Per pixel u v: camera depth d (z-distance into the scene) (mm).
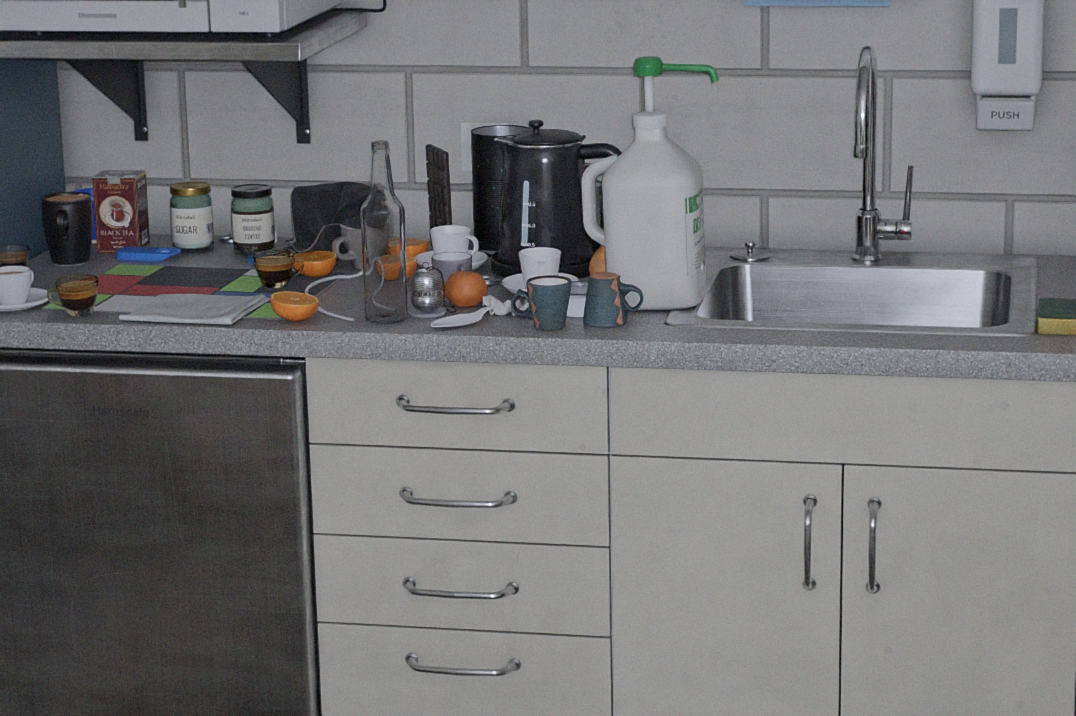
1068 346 3517
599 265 3883
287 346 3696
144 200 4229
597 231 3799
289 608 3808
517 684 3813
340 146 4264
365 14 4181
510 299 3847
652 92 3732
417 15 4178
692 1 4085
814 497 3642
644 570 3725
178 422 3762
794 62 4079
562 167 3936
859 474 3623
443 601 3800
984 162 4063
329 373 3738
